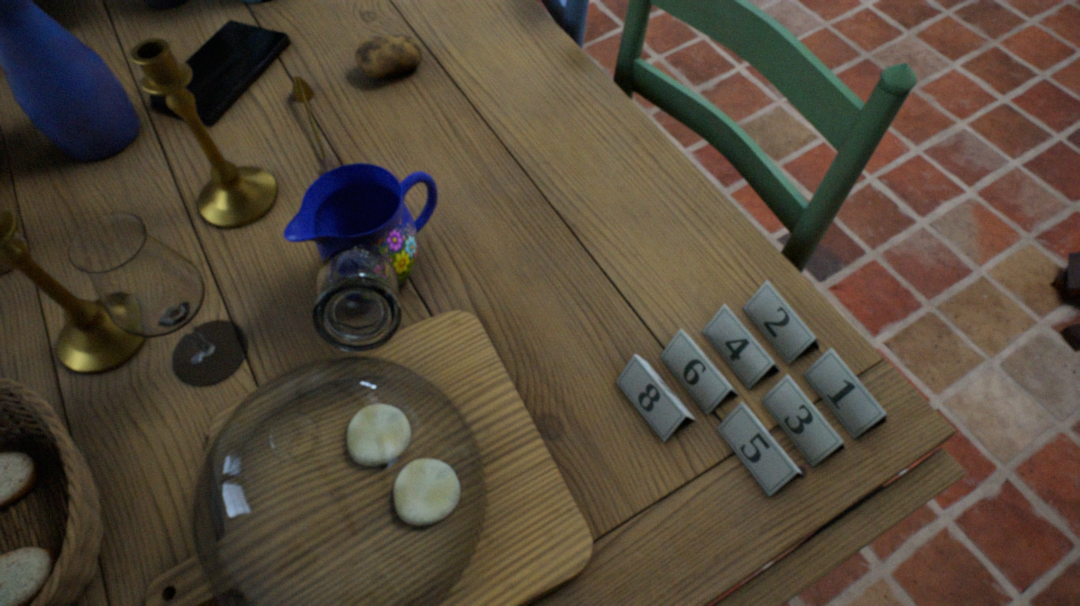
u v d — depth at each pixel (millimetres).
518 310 725
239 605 580
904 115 1909
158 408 679
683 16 840
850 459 628
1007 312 1568
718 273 741
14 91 778
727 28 797
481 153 847
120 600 585
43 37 748
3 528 617
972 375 1491
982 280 1616
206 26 1001
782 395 640
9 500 617
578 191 809
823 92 711
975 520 1328
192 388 690
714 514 606
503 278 747
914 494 642
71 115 797
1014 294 1593
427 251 770
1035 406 1447
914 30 2101
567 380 680
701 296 726
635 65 939
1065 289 1580
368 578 569
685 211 787
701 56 2070
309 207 663
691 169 821
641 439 645
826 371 653
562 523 587
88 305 683
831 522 626
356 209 736
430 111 890
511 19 984
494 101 895
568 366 688
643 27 899
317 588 566
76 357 700
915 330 1552
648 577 580
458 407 647
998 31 2082
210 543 608
